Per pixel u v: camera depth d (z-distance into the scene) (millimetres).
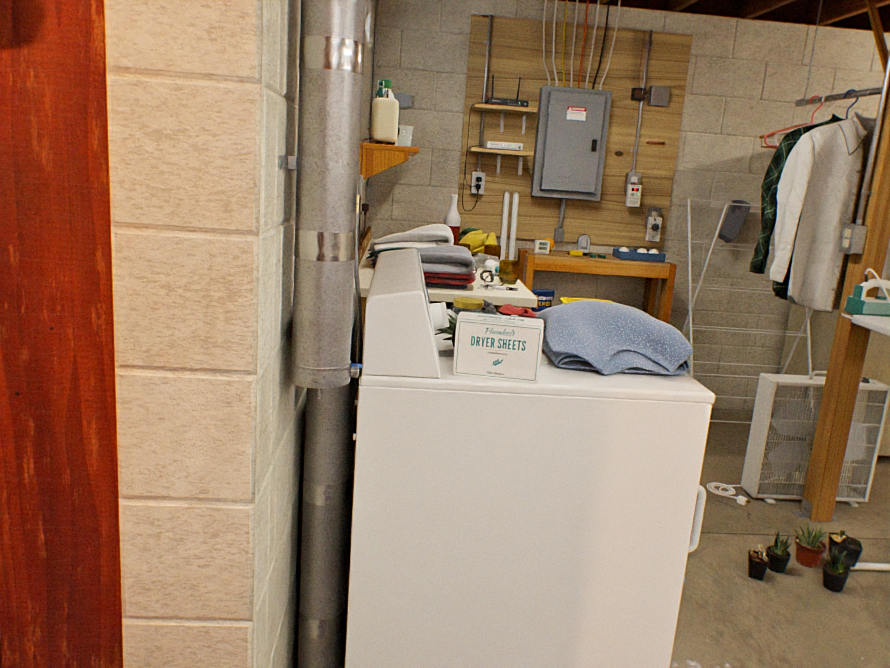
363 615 1430
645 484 1406
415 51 3671
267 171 987
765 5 3529
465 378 1353
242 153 932
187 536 1046
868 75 3849
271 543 1217
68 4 897
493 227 3880
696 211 3953
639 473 1400
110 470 1036
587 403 1361
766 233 2901
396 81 3699
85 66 914
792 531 2768
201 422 1009
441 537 1403
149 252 952
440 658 1463
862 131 2703
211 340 983
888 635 2153
